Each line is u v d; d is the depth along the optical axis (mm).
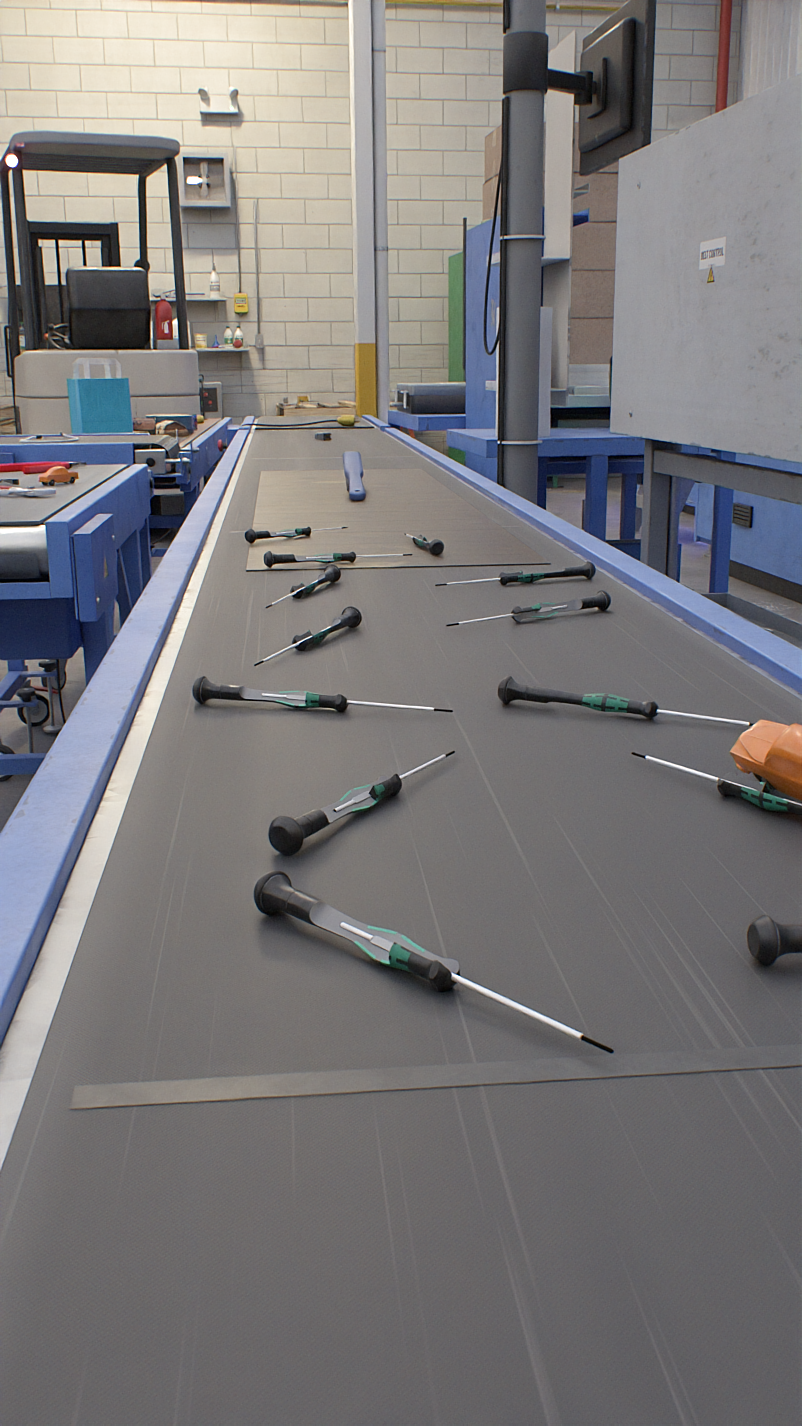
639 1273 298
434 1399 262
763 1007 420
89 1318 285
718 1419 256
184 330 7956
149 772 667
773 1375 267
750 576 6335
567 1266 300
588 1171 335
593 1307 287
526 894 510
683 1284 294
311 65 10914
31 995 446
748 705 787
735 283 1893
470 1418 257
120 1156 343
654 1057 389
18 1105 379
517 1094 371
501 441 2676
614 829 580
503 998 415
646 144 2575
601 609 1088
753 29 11165
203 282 11220
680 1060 387
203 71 10792
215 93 10850
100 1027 410
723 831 577
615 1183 330
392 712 778
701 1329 280
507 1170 336
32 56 10560
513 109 2507
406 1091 373
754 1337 278
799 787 595
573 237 4277
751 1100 367
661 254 2179
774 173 1752
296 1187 330
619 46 2598
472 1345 276
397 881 524
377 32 9556
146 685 876
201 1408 260
